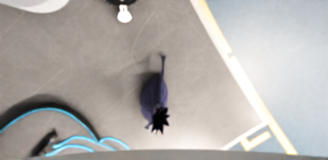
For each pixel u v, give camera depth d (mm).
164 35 333
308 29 1288
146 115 320
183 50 344
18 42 308
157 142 376
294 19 1262
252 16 1223
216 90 370
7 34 304
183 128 378
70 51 319
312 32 1295
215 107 377
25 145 343
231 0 1184
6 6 297
